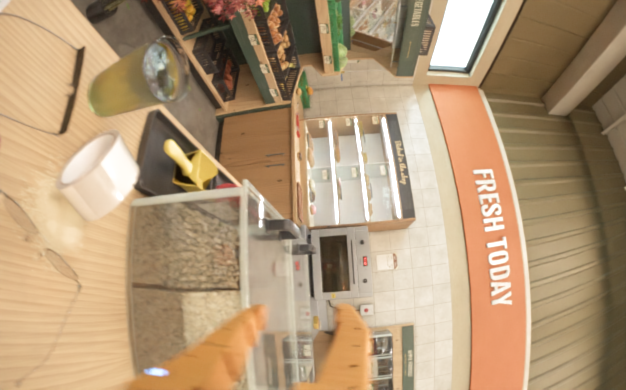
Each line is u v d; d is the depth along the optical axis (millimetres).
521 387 1928
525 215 2589
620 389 1497
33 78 146
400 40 2422
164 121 413
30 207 158
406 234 2643
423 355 2272
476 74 2816
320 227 2344
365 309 2414
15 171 139
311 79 3046
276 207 2200
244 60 2604
